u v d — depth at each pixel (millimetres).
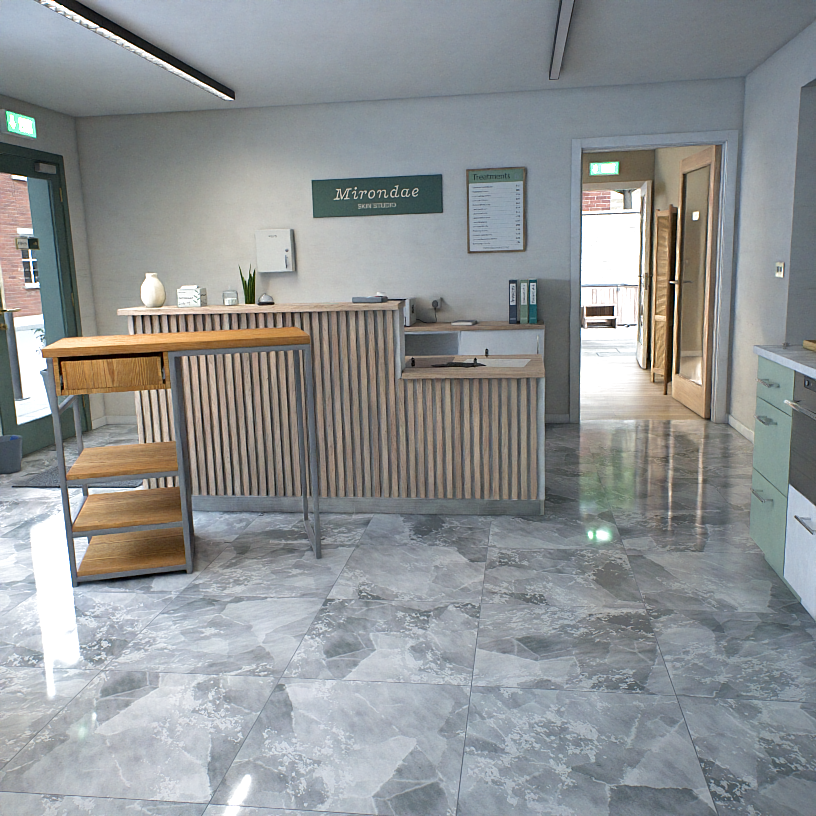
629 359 9853
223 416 4133
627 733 2201
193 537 3811
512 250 6057
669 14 4094
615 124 5811
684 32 4440
